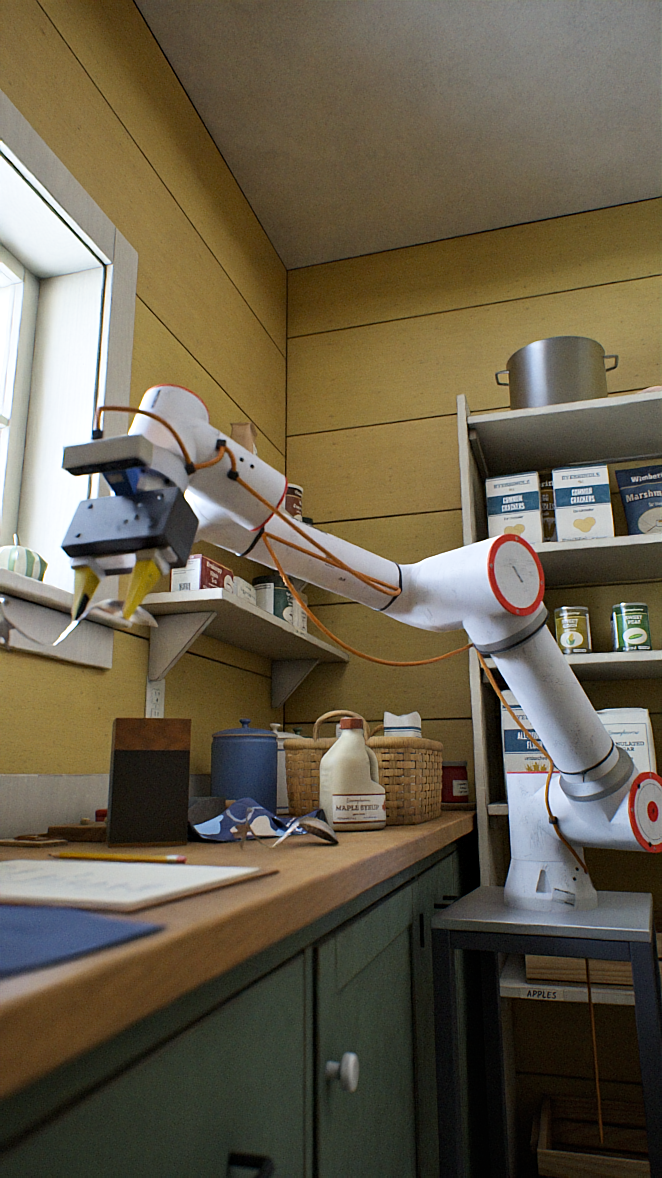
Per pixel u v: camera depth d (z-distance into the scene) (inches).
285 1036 26.89
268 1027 25.54
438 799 61.43
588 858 76.69
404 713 85.08
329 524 92.70
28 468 56.55
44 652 47.79
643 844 44.71
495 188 88.69
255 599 69.35
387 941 40.74
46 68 53.71
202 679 69.75
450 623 44.88
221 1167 21.67
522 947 44.14
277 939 22.72
